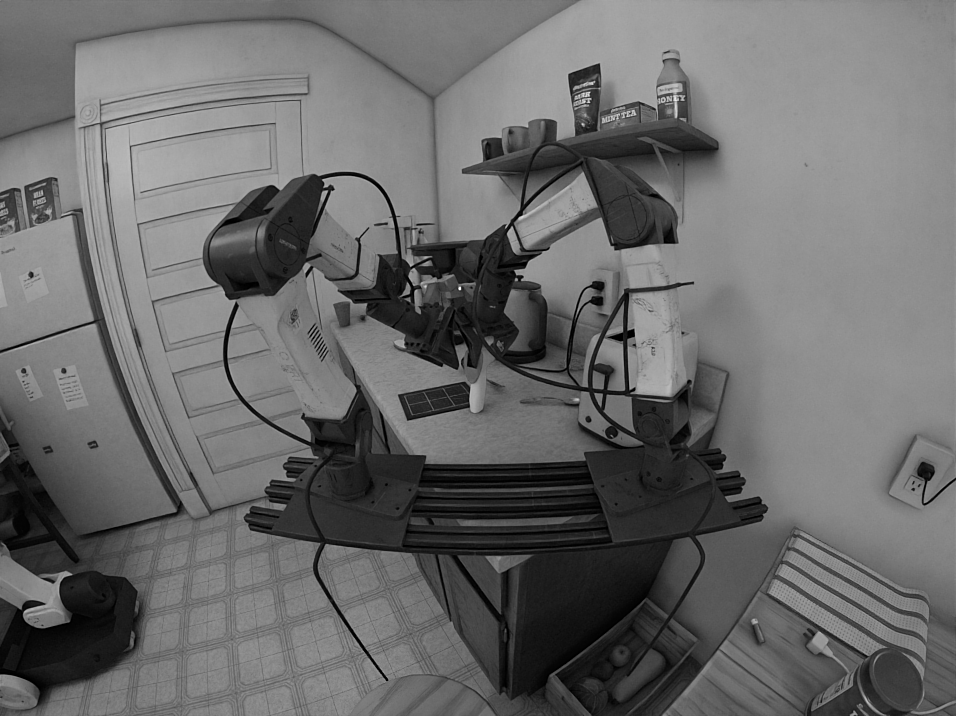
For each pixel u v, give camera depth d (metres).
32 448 0.869
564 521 0.470
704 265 0.675
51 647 0.470
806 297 0.493
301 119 1.229
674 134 0.513
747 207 0.550
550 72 0.861
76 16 0.417
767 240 0.535
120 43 0.640
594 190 0.380
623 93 0.696
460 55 1.103
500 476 0.533
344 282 0.462
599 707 0.692
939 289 0.273
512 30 0.882
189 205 1.099
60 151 0.967
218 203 1.170
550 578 0.517
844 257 0.410
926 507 0.308
